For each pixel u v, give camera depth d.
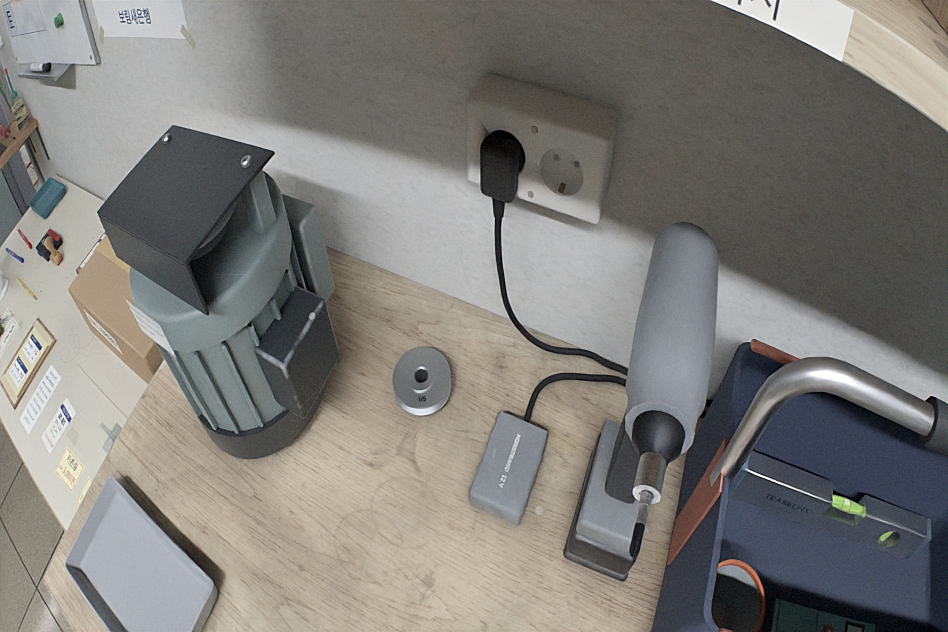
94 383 0.720
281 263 0.434
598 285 0.536
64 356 0.753
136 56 0.645
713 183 0.405
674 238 0.343
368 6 0.450
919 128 0.267
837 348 0.426
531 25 0.398
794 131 0.338
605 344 0.583
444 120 0.497
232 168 0.384
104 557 0.441
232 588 0.443
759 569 0.430
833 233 0.365
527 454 0.502
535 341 0.588
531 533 0.479
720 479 0.340
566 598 0.442
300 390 0.451
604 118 0.399
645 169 0.431
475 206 0.548
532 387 0.571
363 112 0.535
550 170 0.440
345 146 0.577
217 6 0.521
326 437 0.541
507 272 0.585
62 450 0.645
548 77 0.421
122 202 0.373
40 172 1.230
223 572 0.452
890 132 0.286
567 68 0.408
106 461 0.512
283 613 0.433
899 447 0.369
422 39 0.450
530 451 0.503
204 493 0.499
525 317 0.617
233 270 0.396
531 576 0.456
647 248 0.479
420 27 0.443
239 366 0.434
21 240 0.964
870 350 0.404
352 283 0.662
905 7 0.090
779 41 0.305
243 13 0.513
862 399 0.240
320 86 0.537
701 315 0.301
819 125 0.323
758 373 0.416
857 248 0.358
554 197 0.436
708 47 0.339
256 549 0.468
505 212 0.534
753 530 0.454
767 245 0.410
